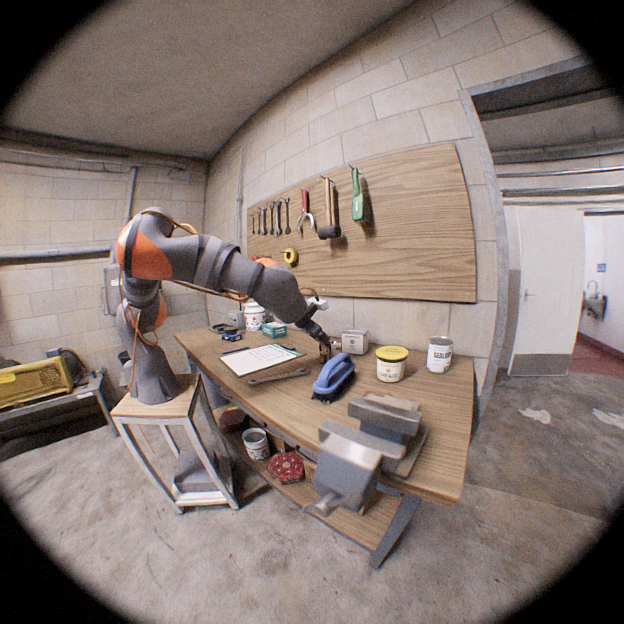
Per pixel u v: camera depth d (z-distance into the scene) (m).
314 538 0.528
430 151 0.581
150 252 0.334
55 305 0.844
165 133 1.175
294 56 0.700
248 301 1.573
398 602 0.230
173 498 0.540
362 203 0.761
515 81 0.263
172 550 0.355
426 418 0.373
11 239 0.511
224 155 1.703
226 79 0.804
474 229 0.565
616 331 1.035
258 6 0.360
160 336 1.791
